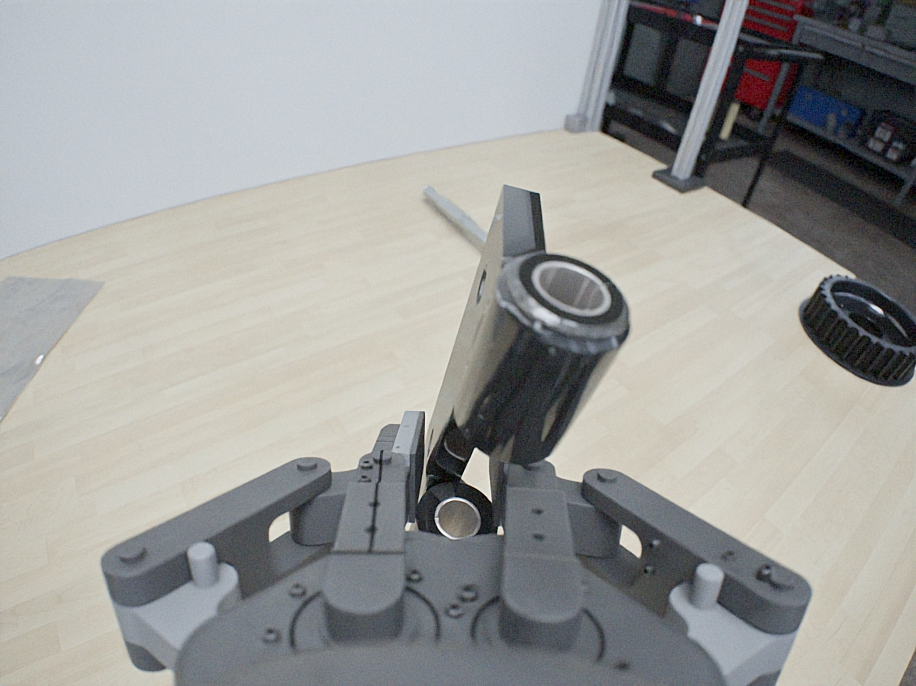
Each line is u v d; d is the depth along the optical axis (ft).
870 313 1.533
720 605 0.271
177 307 1.367
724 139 5.428
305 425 1.109
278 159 1.916
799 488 1.063
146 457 1.002
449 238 1.737
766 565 0.257
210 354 1.244
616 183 2.219
